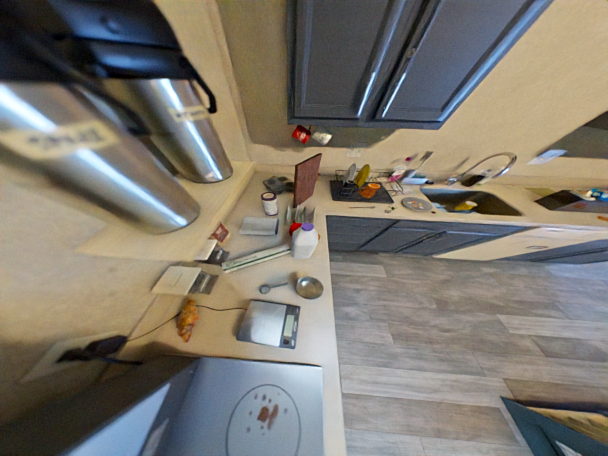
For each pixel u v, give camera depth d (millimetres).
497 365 1027
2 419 223
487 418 865
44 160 143
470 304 1303
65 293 272
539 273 1527
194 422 332
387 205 934
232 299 527
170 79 258
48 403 267
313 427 331
